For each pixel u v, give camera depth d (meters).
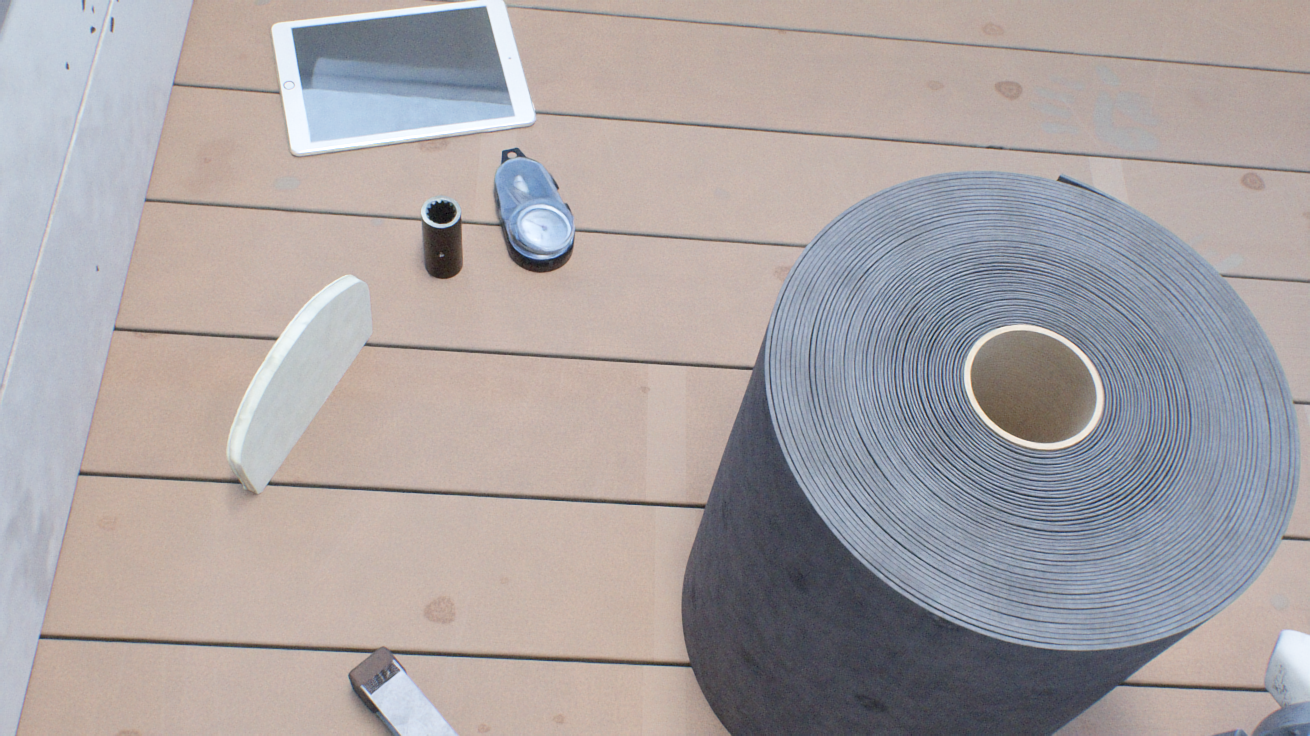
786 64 1.431
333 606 1.096
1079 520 0.758
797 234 1.324
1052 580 0.737
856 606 0.771
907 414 0.780
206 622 1.079
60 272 1.050
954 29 1.481
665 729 1.075
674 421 1.210
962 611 0.723
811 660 0.865
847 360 0.791
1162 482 0.775
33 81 0.971
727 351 1.251
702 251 1.303
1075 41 1.491
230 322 1.213
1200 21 1.526
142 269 1.230
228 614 1.084
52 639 1.061
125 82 1.180
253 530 1.120
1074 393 0.826
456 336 1.229
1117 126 1.436
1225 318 0.835
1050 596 0.733
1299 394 1.293
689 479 1.184
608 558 1.140
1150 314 0.831
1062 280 0.837
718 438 1.206
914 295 0.820
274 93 1.349
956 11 1.494
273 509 1.131
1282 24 1.538
